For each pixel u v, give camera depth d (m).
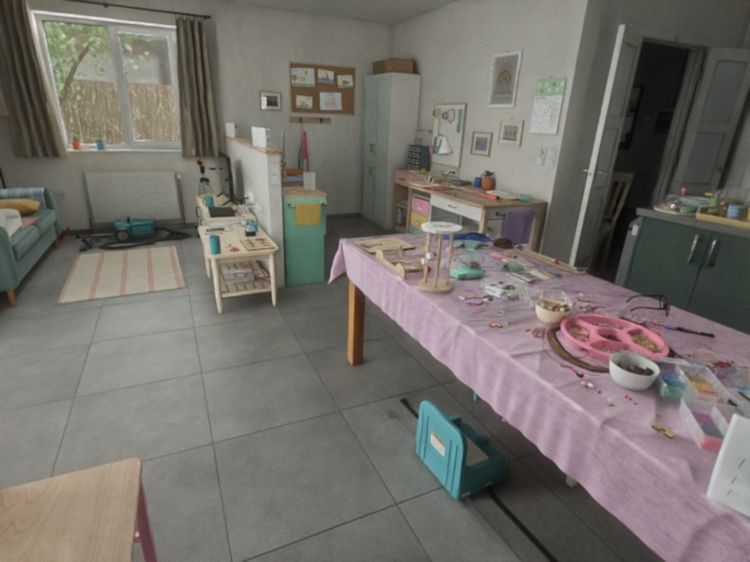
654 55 4.713
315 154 5.775
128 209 4.952
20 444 1.847
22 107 4.297
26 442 1.859
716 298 2.358
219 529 1.501
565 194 3.689
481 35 4.165
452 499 1.655
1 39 4.085
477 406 2.205
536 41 3.581
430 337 1.587
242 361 2.530
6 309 3.069
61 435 1.906
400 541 1.482
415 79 5.151
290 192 3.546
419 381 2.399
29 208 3.842
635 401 1.034
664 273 2.595
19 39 4.136
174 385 2.284
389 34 5.654
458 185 4.440
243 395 2.223
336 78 5.549
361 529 1.520
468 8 4.288
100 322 2.931
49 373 2.348
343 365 2.527
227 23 4.854
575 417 1.023
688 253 2.460
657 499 0.857
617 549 1.482
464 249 2.227
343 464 1.803
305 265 3.671
